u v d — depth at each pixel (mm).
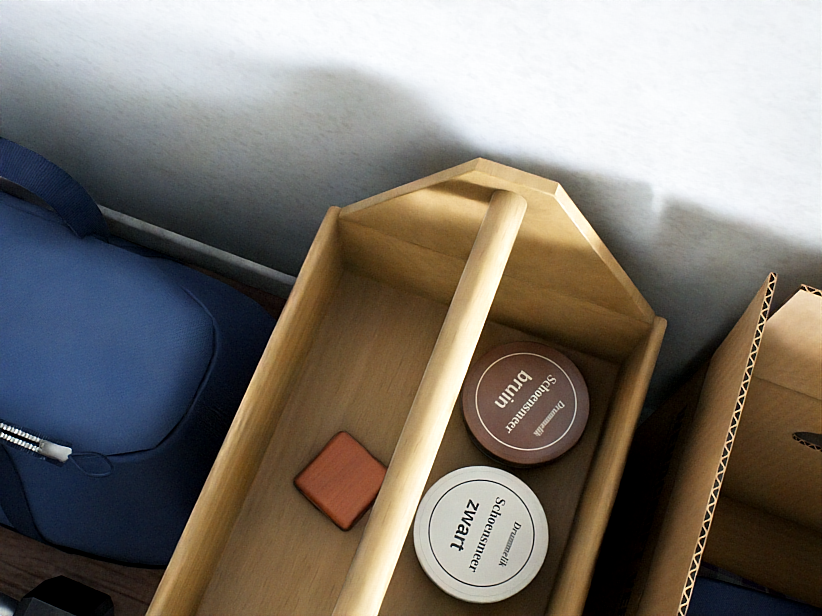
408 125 551
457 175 482
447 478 579
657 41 411
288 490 603
